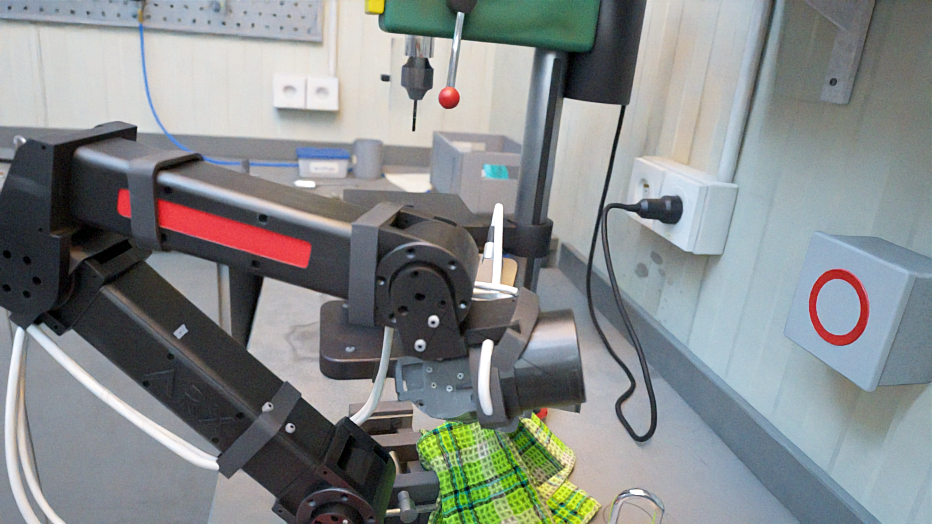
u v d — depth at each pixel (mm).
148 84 1685
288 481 428
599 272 1118
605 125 1129
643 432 758
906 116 535
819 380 629
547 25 750
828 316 528
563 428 751
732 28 775
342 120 1830
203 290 1241
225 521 558
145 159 366
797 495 629
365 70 1795
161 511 1397
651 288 963
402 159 1889
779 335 688
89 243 394
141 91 1687
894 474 540
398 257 363
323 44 1746
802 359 653
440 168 1552
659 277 940
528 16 742
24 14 1545
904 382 498
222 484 602
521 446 600
